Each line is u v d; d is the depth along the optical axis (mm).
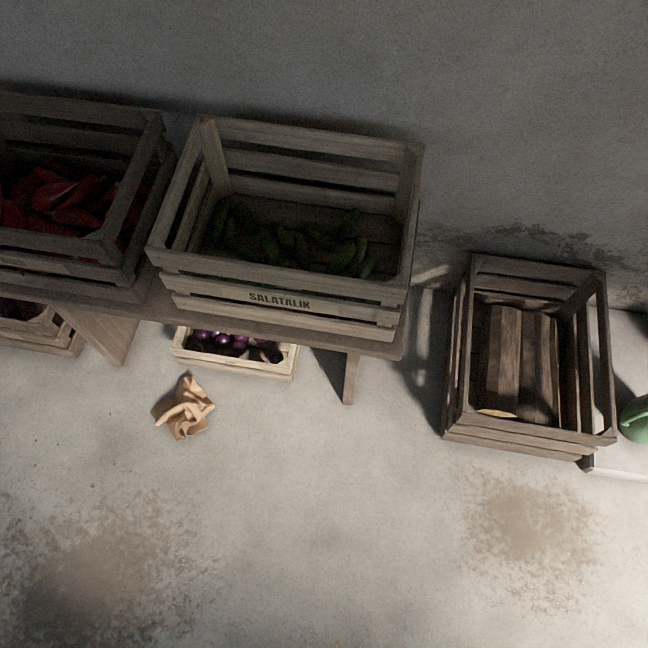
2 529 1314
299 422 1442
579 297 1453
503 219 1277
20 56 1075
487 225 1307
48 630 1217
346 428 1435
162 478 1374
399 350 1054
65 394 1473
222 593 1256
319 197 1173
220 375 1501
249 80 1034
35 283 1077
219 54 991
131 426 1435
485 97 975
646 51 840
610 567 1285
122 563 1283
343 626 1227
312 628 1225
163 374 1502
